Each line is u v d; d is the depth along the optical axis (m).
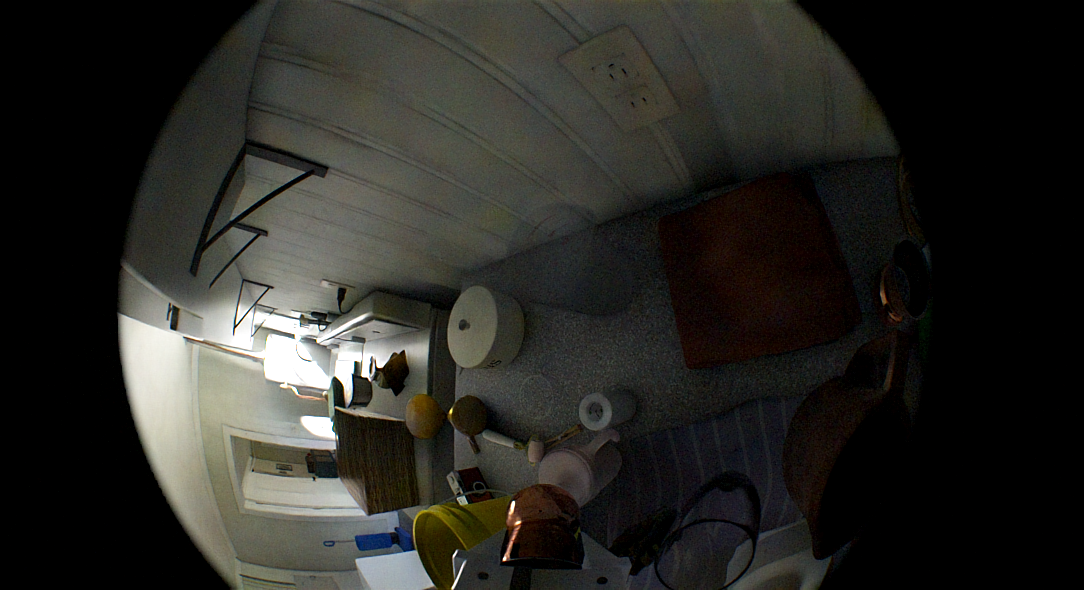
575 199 0.388
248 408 1.708
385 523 2.483
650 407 0.331
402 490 0.625
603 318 0.408
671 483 0.280
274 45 0.082
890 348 0.059
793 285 0.197
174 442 0.527
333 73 0.152
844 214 0.166
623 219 0.414
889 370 0.051
